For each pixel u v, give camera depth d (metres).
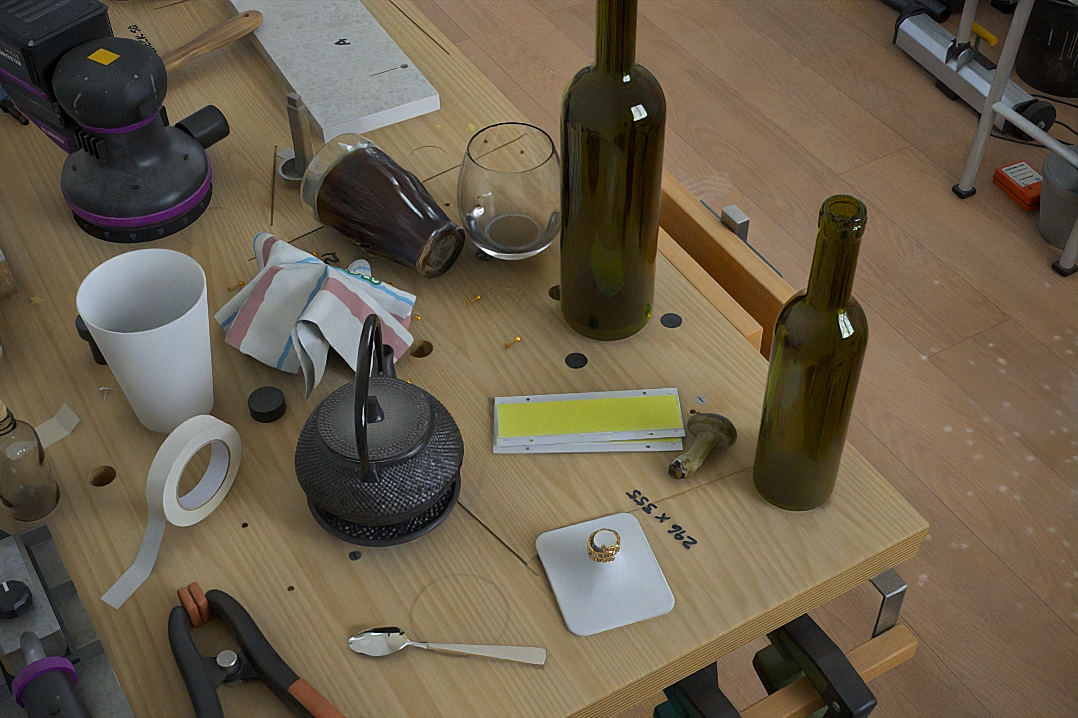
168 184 1.157
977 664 1.851
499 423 1.012
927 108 2.784
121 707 0.847
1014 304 2.362
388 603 0.905
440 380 1.052
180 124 1.217
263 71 1.364
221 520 0.957
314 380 1.034
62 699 0.752
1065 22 2.668
